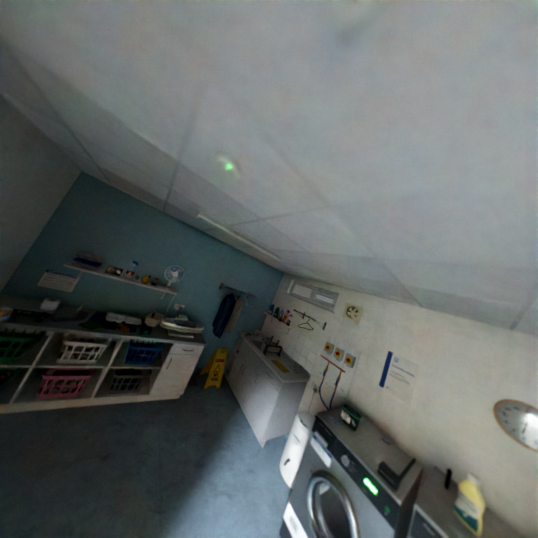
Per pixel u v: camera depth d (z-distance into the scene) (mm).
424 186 491
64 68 594
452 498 1156
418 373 1782
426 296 1504
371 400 1970
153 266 2527
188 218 2281
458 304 1376
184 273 2641
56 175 1668
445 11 232
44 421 1589
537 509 1132
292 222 1095
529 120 296
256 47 343
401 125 374
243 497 1621
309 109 415
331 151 501
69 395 1761
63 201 1956
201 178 992
